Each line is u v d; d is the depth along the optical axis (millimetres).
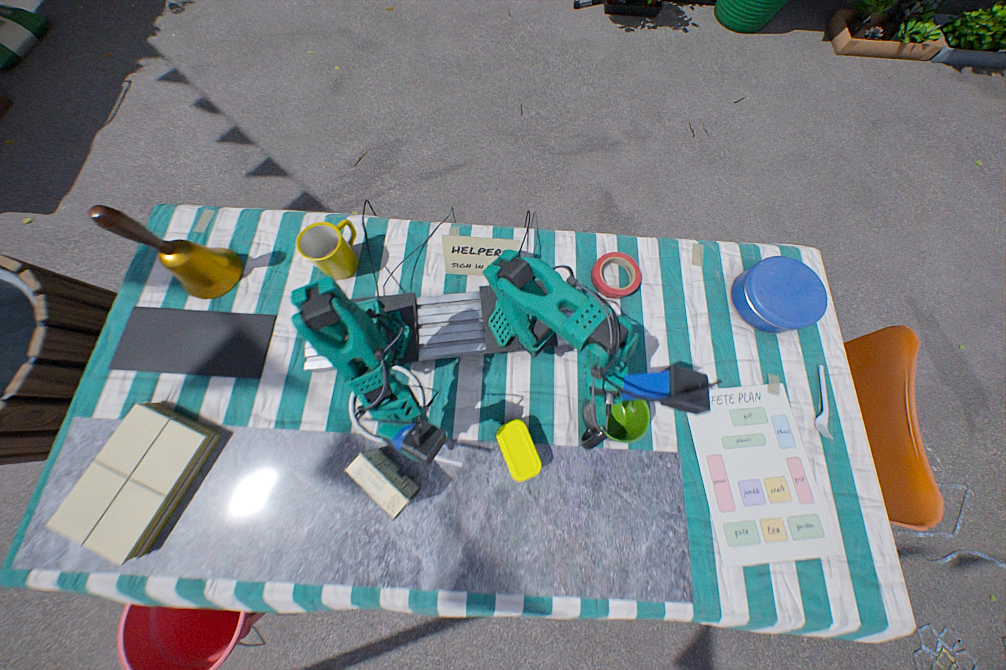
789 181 1706
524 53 1912
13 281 694
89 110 1688
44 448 713
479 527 550
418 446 393
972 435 1358
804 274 643
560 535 550
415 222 718
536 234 717
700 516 566
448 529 547
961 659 1133
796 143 1783
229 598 518
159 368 605
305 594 515
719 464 590
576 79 1866
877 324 1488
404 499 481
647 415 527
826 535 561
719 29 2028
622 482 577
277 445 576
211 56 1823
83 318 715
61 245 1467
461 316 614
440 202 1598
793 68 1951
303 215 711
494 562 536
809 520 568
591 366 356
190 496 549
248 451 571
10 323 830
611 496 570
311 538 537
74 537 497
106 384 596
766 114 1837
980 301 1540
